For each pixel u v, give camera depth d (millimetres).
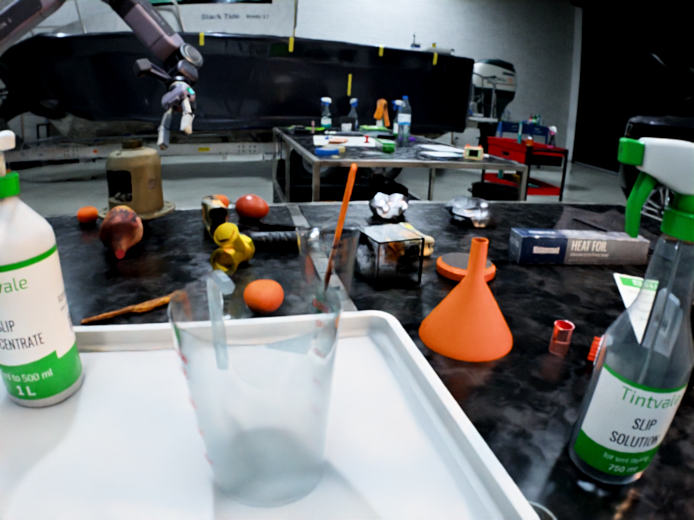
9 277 307
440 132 6617
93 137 5418
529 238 787
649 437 278
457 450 347
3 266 302
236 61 4946
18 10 582
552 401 416
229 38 4767
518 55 9807
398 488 311
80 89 4766
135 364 444
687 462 308
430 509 290
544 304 638
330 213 1092
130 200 869
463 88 5774
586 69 9685
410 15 8932
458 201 1066
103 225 739
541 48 9874
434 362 489
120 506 267
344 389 431
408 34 9075
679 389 264
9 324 317
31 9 594
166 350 476
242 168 6918
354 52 5197
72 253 763
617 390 286
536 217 1160
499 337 504
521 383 449
